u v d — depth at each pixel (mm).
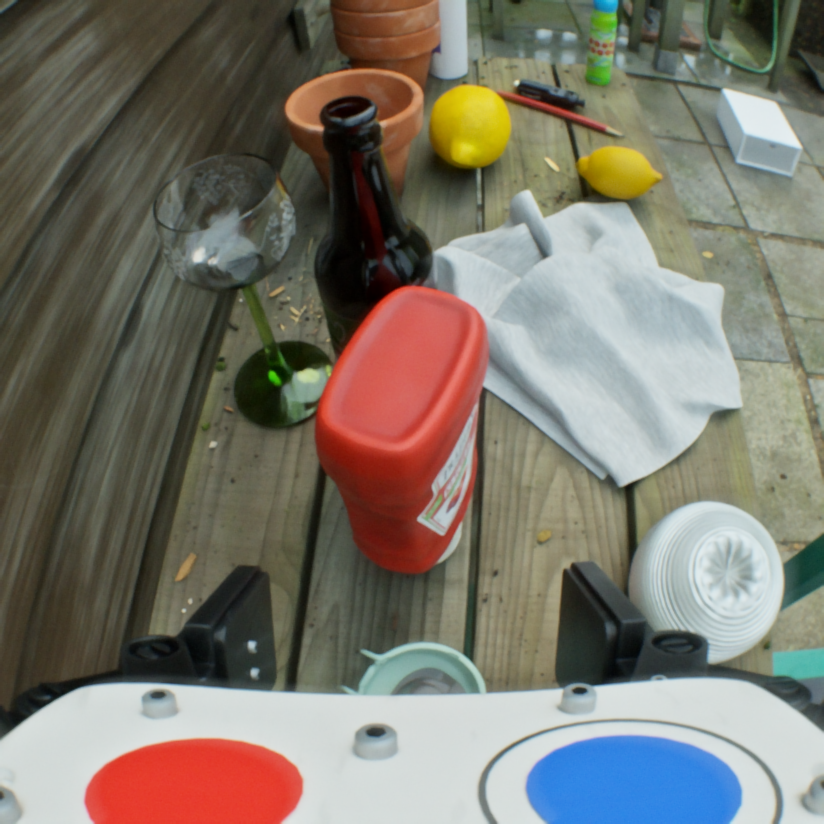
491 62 653
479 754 54
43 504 318
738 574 261
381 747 53
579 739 55
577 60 2115
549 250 420
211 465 399
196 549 369
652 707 61
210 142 508
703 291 418
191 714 64
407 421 209
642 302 407
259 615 131
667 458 363
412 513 241
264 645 133
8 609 281
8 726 77
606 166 464
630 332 413
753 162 1710
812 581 425
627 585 330
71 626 348
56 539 343
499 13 2132
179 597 354
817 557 412
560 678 133
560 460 376
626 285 410
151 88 407
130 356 428
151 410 456
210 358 575
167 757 52
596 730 57
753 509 341
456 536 335
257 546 367
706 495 351
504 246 443
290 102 448
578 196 504
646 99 1938
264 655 133
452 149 488
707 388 385
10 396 293
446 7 551
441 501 265
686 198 1620
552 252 417
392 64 539
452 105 481
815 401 1226
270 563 361
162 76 419
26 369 306
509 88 614
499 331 398
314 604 345
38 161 285
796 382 1257
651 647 92
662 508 351
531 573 341
